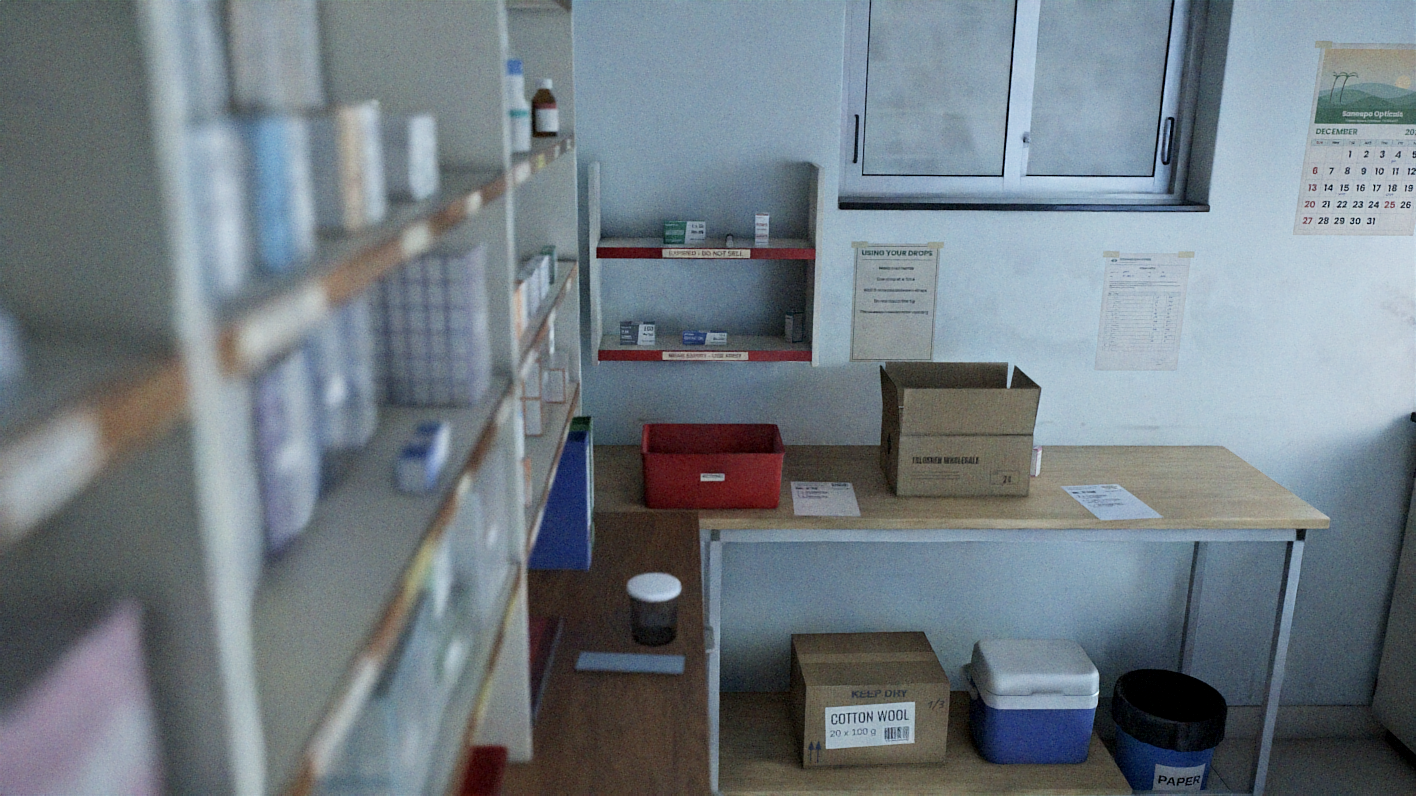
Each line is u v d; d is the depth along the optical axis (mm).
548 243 2174
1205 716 2846
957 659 3072
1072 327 2829
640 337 2689
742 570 2985
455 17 1239
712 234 2744
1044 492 2558
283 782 572
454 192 1043
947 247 2767
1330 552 3013
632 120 2666
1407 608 2946
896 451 2516
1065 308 2815
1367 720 3144
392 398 1223
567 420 1998
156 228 437
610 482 2594
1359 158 2732
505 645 1445
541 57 2081
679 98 2656
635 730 1567
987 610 3035
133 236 437
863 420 2881
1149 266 2791
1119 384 2872
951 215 2746
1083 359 2852
